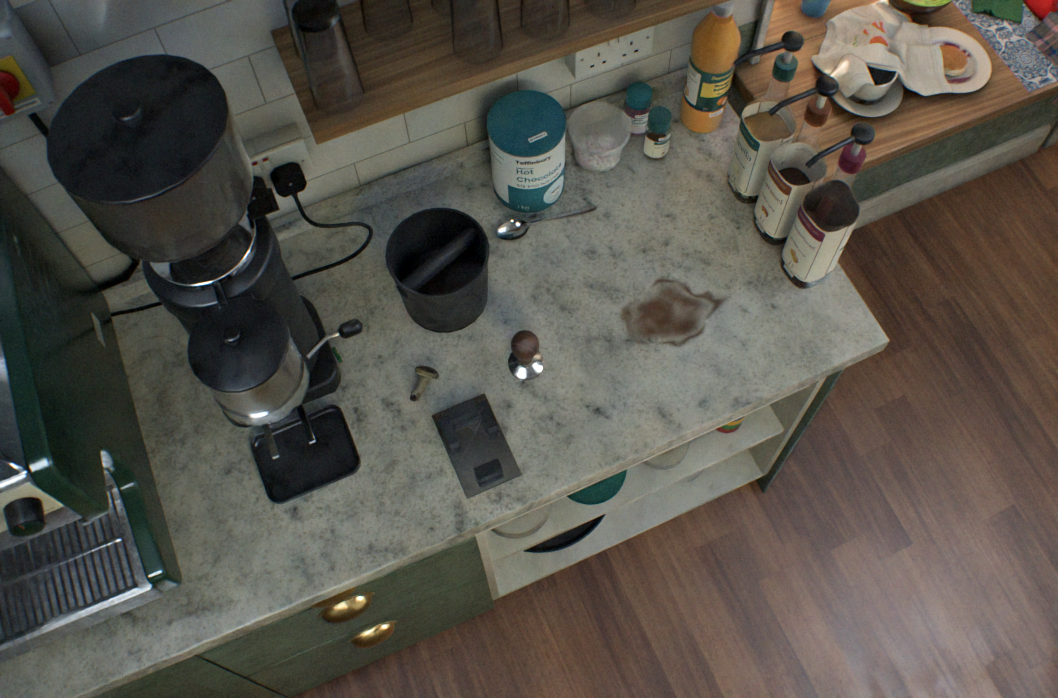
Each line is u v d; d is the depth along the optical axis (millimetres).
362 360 1523
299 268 1601
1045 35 1799
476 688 2152
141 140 976
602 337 1533
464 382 1503
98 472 1122
